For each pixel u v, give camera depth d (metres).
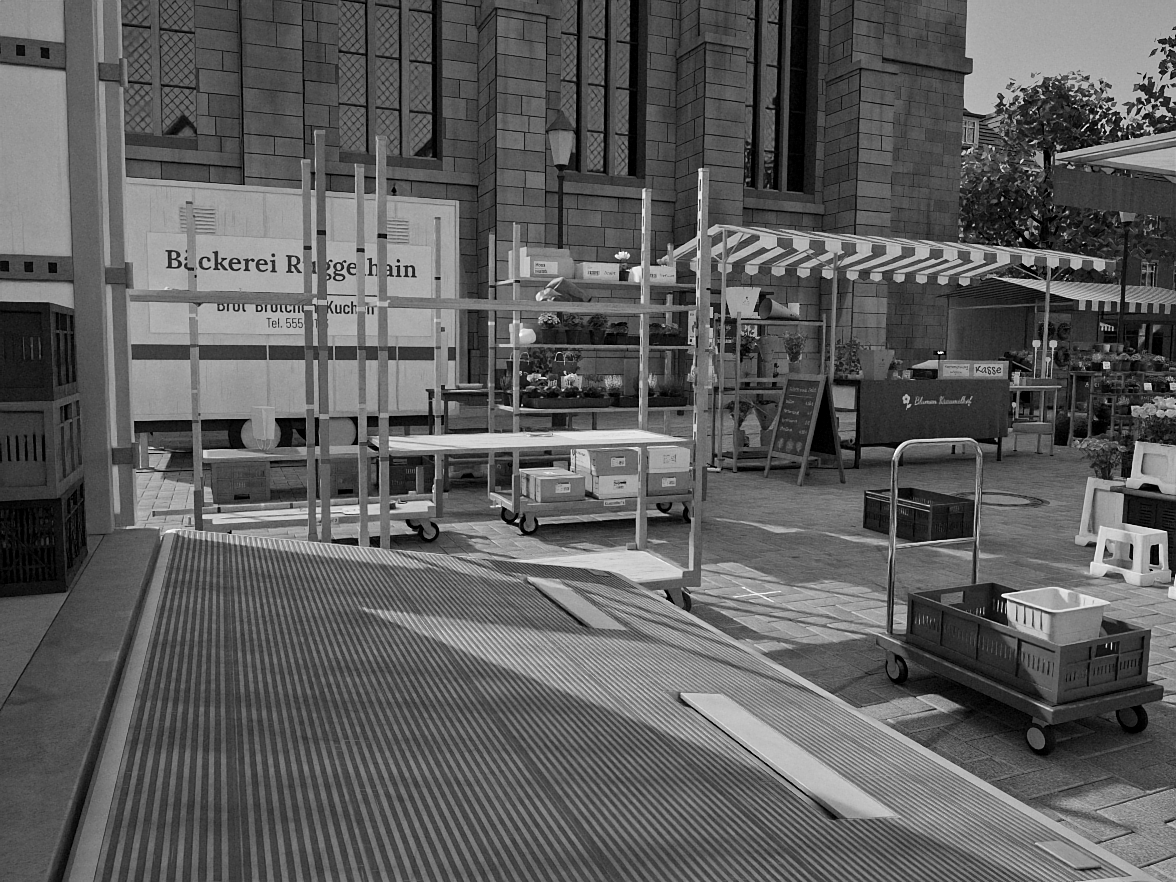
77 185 2.513
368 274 8.724
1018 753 2.571
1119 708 2.581
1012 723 2.780
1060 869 1.368
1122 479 5.342
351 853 1.075
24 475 1.956
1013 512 6.457
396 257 8.814
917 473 8.472
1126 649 2.627
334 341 8.665
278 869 1.013
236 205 8.214
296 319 8.504
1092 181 5.779
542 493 5.490
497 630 2.206
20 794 1.106
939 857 1.342
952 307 20.043
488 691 1.747
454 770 1.360
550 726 1.616
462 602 2.429
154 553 2.497
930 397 8.992
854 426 13.625
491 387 5.812
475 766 1.388
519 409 5.431
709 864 1.202
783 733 1.798
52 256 2.508
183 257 8.073
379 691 1.642
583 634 2.312
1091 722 2.787
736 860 1.226
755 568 4.737
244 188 8.216
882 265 10.181
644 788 1.415
